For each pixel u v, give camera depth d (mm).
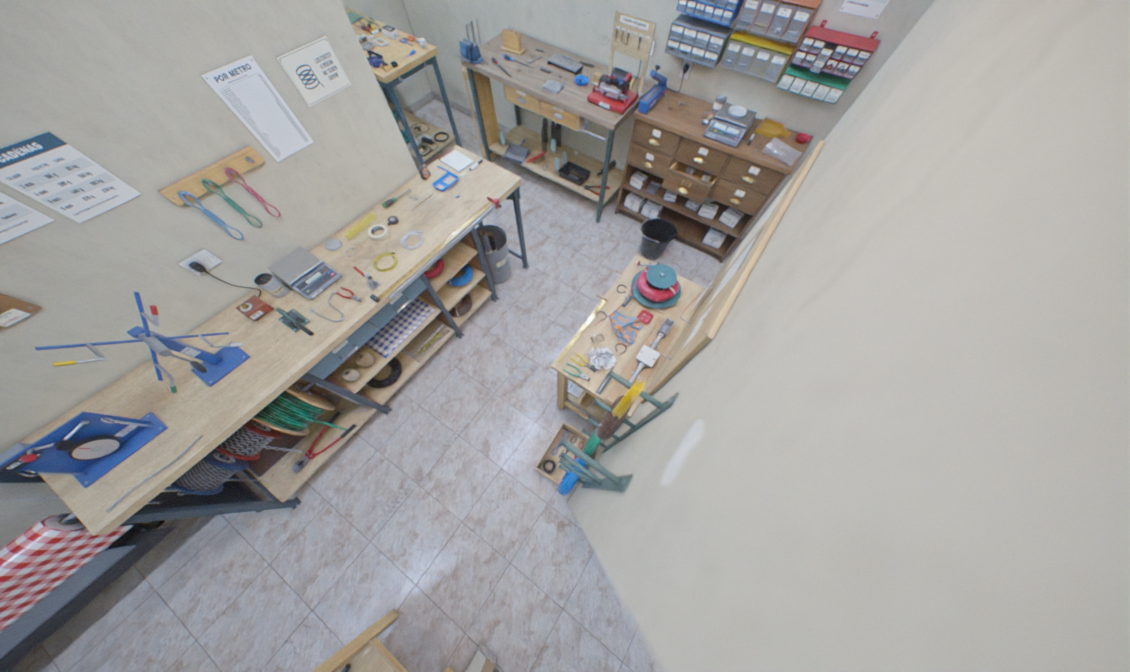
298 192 1556
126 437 1289
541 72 2503
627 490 573
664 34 2217
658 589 255
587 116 2301
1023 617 84
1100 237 122
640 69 2443
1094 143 150
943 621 95
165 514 1358
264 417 1536
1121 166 133
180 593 1810
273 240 1576
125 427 1269
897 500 126
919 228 228
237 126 1289
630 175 2868
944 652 92
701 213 2664
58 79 979
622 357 1513
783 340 323
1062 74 199
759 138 2168
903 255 225
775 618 144
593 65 2538
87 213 1125
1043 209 150
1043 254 137
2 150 969
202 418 1338
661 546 297
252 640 1723
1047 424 101
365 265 1697
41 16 923
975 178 208
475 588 1814
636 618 261
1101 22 199
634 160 2590
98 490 1223
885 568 116
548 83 2407
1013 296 136
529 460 2115
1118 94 156
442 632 1732
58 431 1135
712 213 2623
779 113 2182
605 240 2985
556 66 2542
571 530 1940
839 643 116
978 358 132
